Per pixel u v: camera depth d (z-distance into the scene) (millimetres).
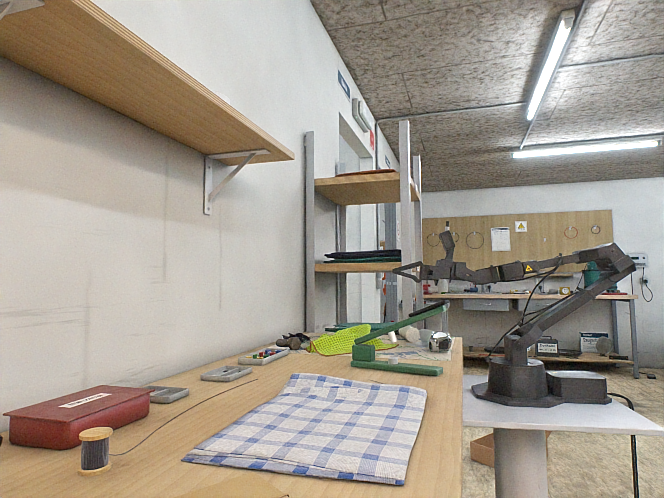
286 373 935
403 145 1648
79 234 720
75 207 714
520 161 4532
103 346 761
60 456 498
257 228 1350
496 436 1030
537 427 837
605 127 3528
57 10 502
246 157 1106
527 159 4458
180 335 969
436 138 3777
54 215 677
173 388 771
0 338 593
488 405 961
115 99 749
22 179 629
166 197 936
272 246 1453
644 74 2615
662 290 5168
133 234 839
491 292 5172
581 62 2466
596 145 3862
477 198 5872
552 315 1027
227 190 1183
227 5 1212
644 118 3335
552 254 5532
